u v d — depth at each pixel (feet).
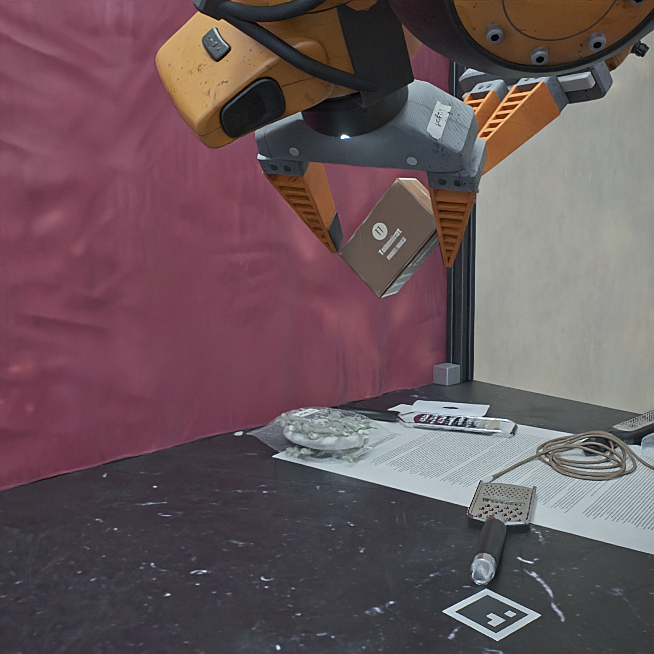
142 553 2.571
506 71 0.782
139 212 3.436
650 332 7.351
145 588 2.336
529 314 5.939
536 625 2.099
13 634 2.097
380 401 4.468
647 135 6.886
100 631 2.104
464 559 2.491
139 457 3.548
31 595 2.305
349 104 1.175
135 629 2.111
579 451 3.528
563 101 1.741
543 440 3.697
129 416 3.536
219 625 2.125
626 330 7.023
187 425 3.755
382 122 1.275
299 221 4.071
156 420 3.613
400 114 1.291
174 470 3.367
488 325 5.599
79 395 3.342
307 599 2.256
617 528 2.702
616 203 6.648
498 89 1.834
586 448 3.433
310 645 2.022
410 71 1.133
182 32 1.200
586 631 2.066
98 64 3.255
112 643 2.046
